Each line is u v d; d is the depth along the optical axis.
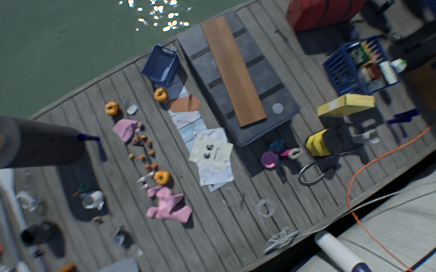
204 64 0.927
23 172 1.079
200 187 1.098
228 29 0.931
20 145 0.708
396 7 1.213
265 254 1.028
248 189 1.066
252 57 0.931
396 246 0.915
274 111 0.897
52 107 1.127
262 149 1.093
